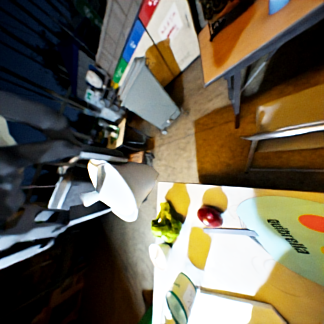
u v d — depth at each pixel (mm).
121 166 79
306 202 190
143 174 92
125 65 1446
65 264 4511
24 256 60
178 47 1231
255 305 203
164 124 1348
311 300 168
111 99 2187
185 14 978
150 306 1008
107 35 1468
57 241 4413
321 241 171
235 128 829
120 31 1424
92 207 92
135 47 1243
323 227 172
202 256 302
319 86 338
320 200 181
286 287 188
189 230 348
